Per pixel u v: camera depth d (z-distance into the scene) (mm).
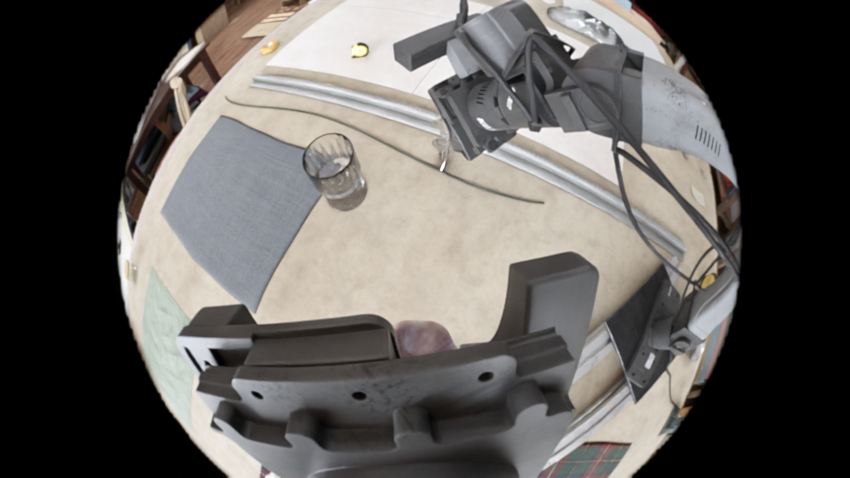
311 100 564
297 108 557
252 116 556
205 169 511
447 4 710
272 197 489
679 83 98
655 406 366
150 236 460
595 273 59
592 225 484
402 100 560
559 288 59
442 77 582
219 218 475
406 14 681
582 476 328
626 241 476
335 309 434
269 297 435
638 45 747
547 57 170
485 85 260
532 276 59
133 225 858
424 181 502
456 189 498
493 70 192
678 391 367
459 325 431
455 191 497
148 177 1528
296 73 598
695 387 946
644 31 887
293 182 498
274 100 569
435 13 684
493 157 520
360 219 479
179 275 437
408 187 498
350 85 576
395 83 574
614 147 169
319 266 454
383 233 473
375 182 500
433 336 148
